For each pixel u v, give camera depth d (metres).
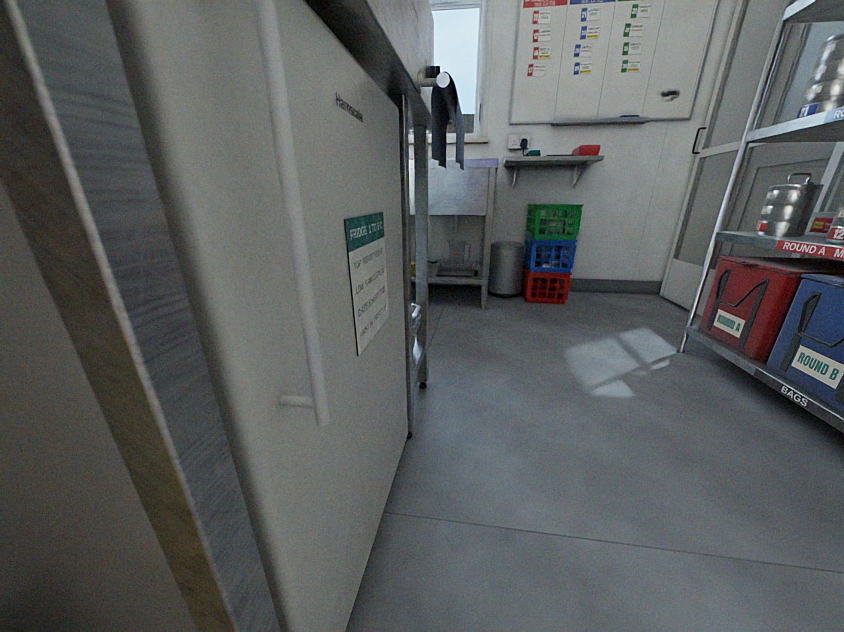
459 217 2.532
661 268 2.461
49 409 0.272
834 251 0.881
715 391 1.214
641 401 1.150
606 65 2.069
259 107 0.243
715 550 0.656
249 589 0.254
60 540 0.344
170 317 0.176
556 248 2.514
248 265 0.240
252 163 0.239
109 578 0.358
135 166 0.154
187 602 0.236
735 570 0.621
